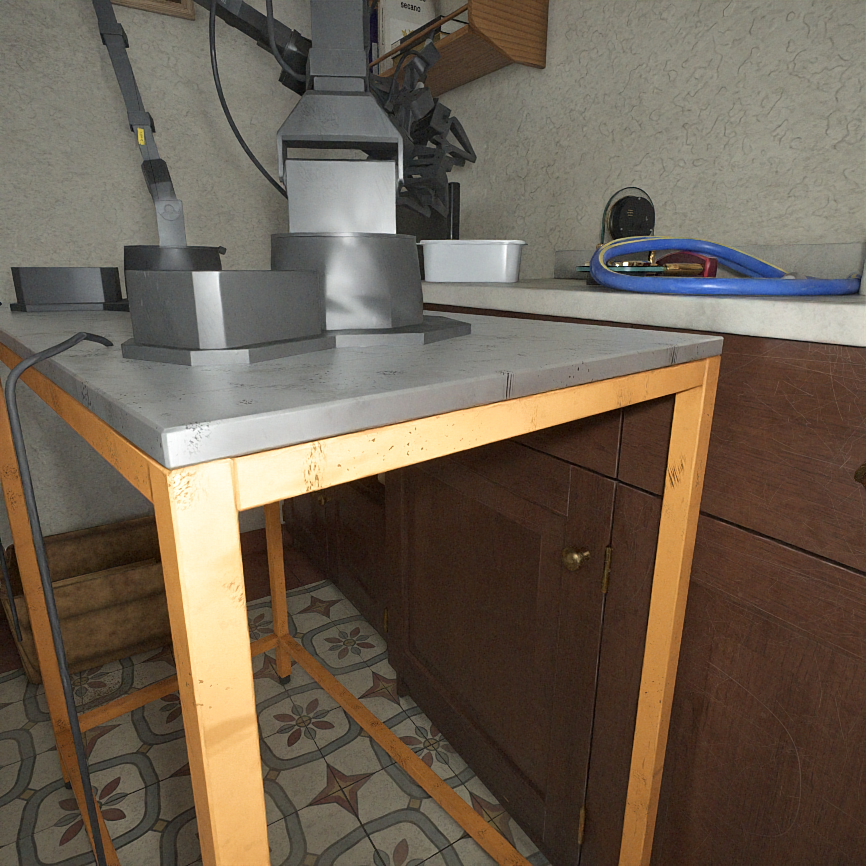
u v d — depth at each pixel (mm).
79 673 1413
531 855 980
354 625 1604
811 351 480
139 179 1579
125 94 740
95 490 1701
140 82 1530
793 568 518
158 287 355
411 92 841
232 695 255
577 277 1254
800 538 509
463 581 991
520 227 1410
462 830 1023
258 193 1748
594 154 1196
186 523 225
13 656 1471
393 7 1478
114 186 1553
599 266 665
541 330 548
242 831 274
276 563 1289
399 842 1001
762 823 581
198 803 275
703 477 540
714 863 637
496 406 331
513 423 344
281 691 1354
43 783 1112
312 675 1234
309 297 415
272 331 387
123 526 1673
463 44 1232
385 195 483
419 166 850
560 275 1294
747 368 526
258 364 353
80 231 1536
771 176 916
